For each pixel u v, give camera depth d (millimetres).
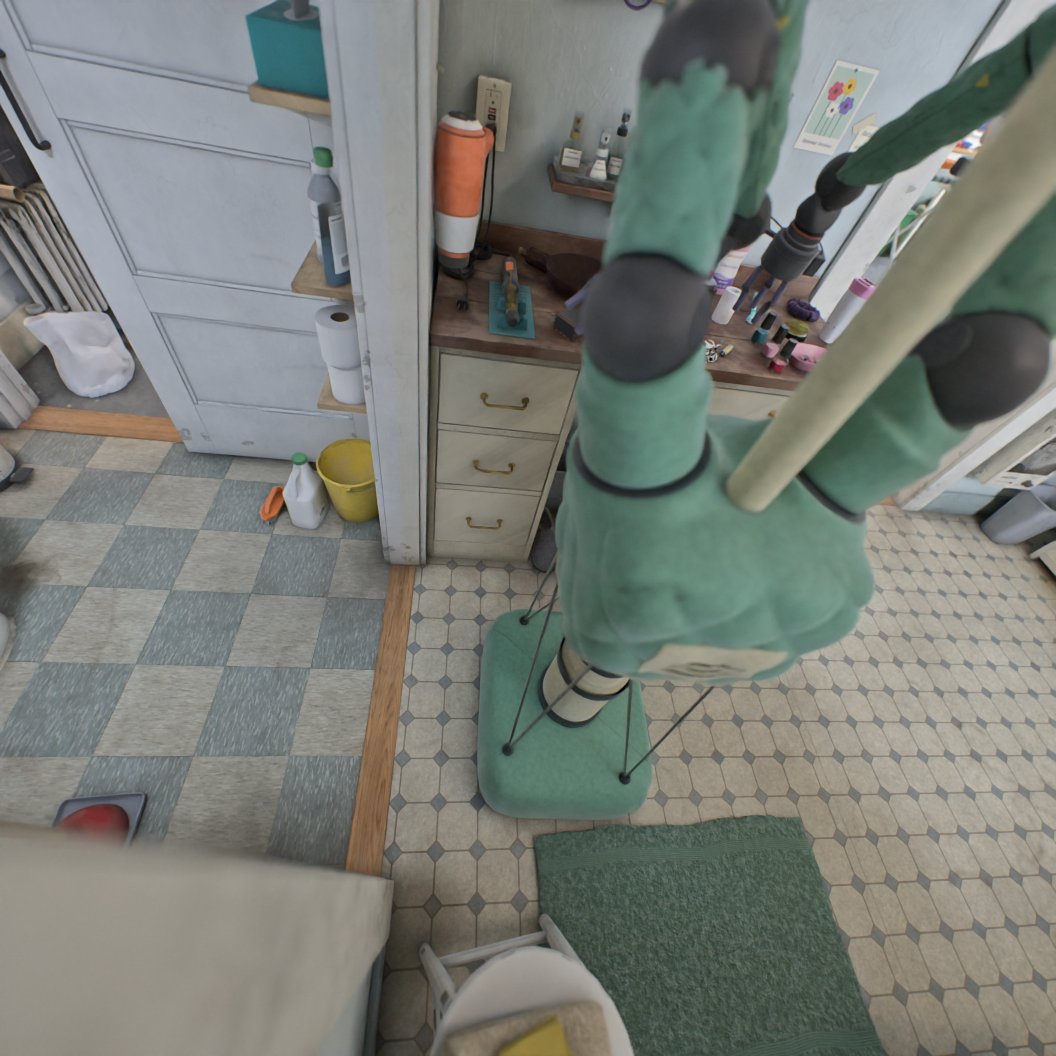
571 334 990
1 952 72
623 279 392
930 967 1128
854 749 1433
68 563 1391
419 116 659
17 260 1731
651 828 1202
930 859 1276
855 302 1114
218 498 1617
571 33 927
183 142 1005
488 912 1057
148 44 894
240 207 1112
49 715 1151
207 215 1123
